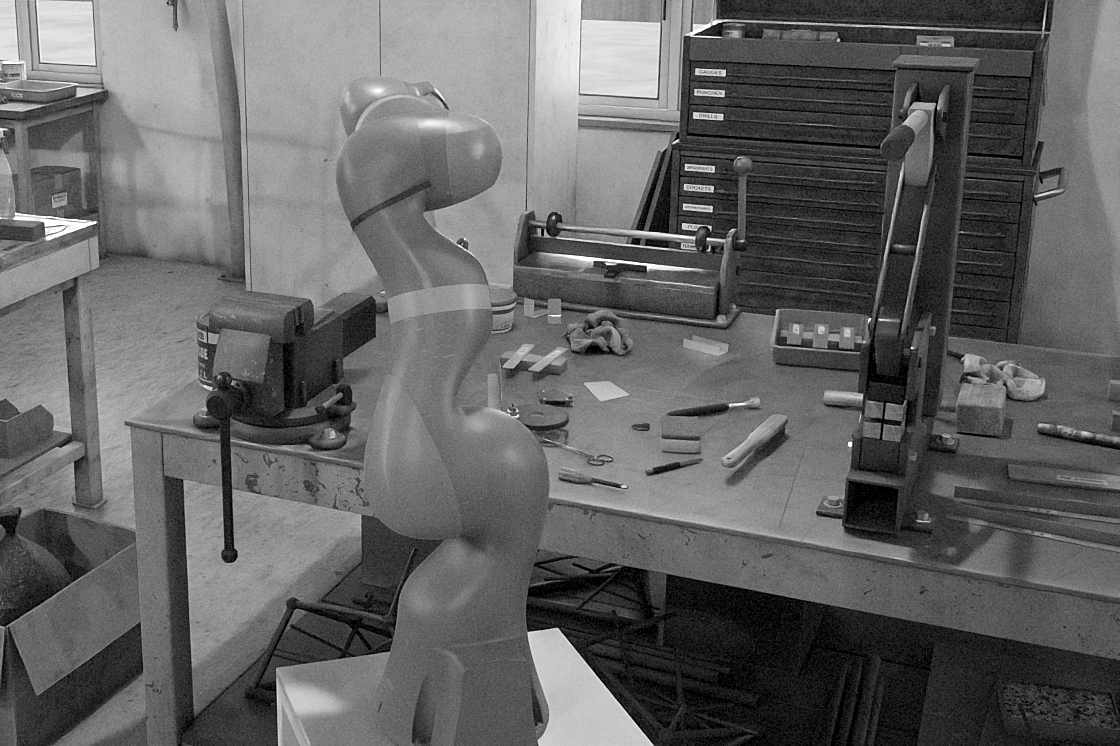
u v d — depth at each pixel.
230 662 3.620
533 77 5.408
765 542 2.308
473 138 2.029
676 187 5.005
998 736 2.813
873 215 4.742
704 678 3.039
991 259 4.614
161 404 2.886
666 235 3.385
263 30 5.855
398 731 2.036
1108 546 2.231
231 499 2.623
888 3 5.051
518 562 1.994
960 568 2.178
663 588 3.481
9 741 3.215
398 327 2.014
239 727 2.965
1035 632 2.155
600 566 3.407
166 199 7.058
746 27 5.222
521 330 3.281
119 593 3.417
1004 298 4.625
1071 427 2.632
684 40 4.903
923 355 2.320
